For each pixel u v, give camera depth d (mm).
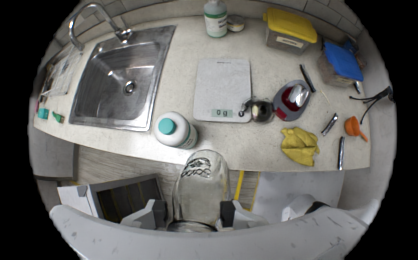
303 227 62
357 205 388
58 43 459
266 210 493
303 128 434
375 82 329
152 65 704
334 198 469
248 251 51
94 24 492
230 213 101
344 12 265
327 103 442
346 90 445
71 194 501
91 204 488
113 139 471
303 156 390
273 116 448
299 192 494
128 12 481
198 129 456
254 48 497
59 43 471
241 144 440
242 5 467
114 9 439
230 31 519
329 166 403
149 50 590
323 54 406
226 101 447
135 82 696
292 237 56
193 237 61
